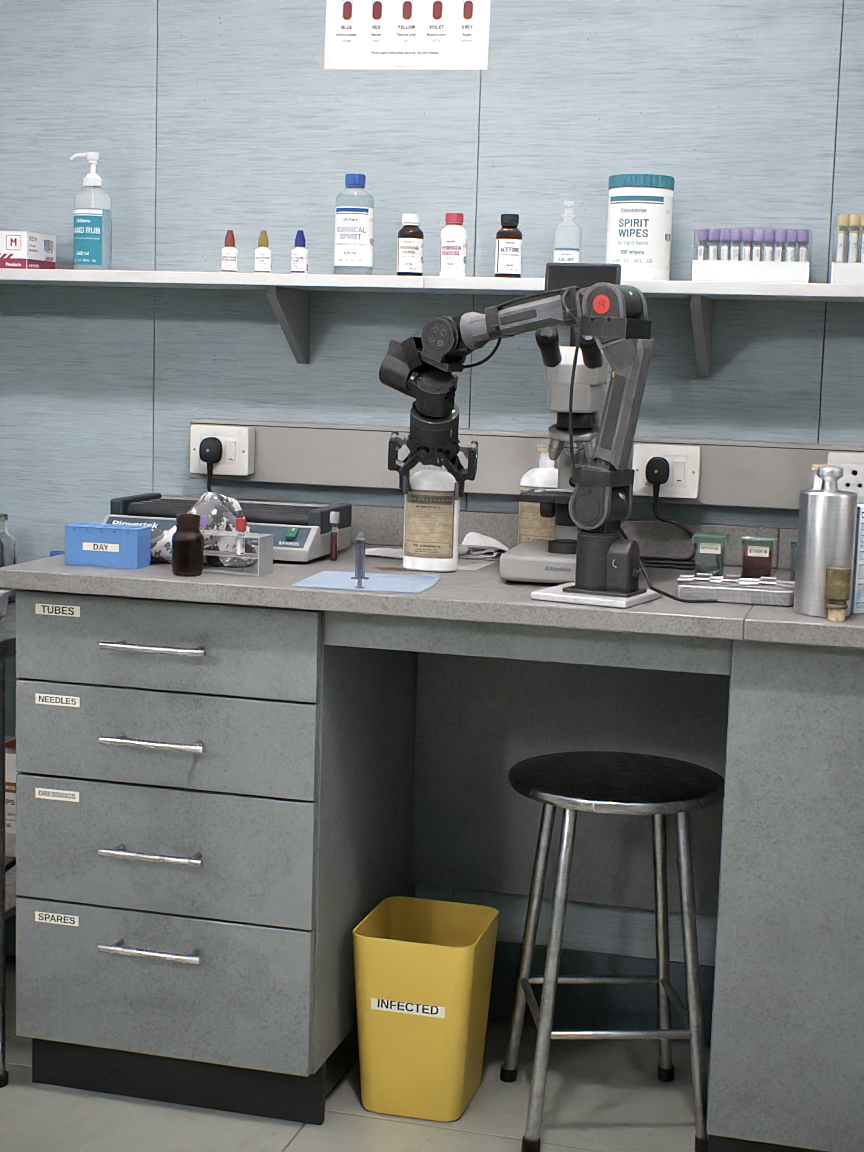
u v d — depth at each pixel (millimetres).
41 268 3158
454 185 3049
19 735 2728
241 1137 2686
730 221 2932
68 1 3198
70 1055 2839
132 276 2989
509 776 2727
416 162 3062
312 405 3163
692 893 2665
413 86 3048
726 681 2980
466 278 2837
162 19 3154
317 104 3096
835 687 2389
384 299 3105
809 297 2745
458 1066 2741
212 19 3129
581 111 2976
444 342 2578
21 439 3324
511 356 3057
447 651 2550
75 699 2695
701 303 2786
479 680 3095
